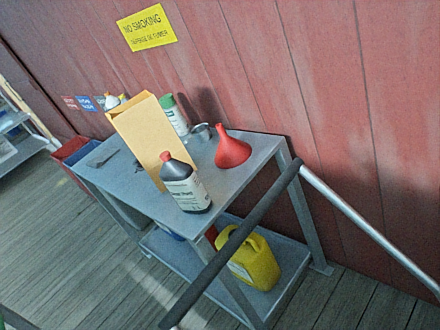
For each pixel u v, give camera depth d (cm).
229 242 58.9
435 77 62.6
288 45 81.2
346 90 78.5
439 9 54.9
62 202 319.8
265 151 100.1
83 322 179.6
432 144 72.6
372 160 88.1
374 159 87.4
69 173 278.5
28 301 215.8
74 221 278.0
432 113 67.8
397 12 59.4
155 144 98.6
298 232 148.4
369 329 117.2
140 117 93.4
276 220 155.6
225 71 105.2
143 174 122.6
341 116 85.1
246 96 106.7
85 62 184.3
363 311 122.9
